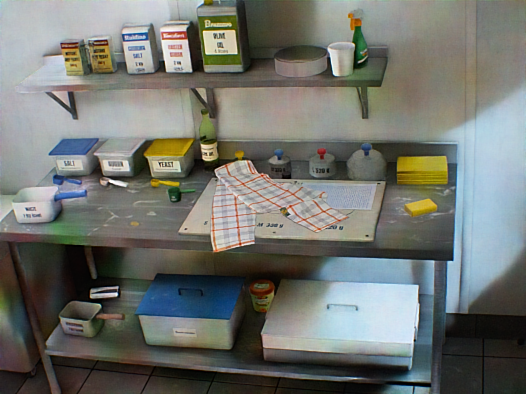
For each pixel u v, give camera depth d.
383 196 3.030
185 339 3.321
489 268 3.445
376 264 3.573
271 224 2.897
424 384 3.003
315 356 3.130
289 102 3.293
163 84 3.068
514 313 3.525
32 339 3.559
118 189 3.310
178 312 3.277
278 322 3.196
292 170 3.309
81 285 4.057
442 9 2.952
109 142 3.464
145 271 3.908
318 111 3.282
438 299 2.791
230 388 3.480
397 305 3.216
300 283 3.431
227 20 2.970
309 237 2.792
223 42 3.018
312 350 3.119
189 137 3.482
